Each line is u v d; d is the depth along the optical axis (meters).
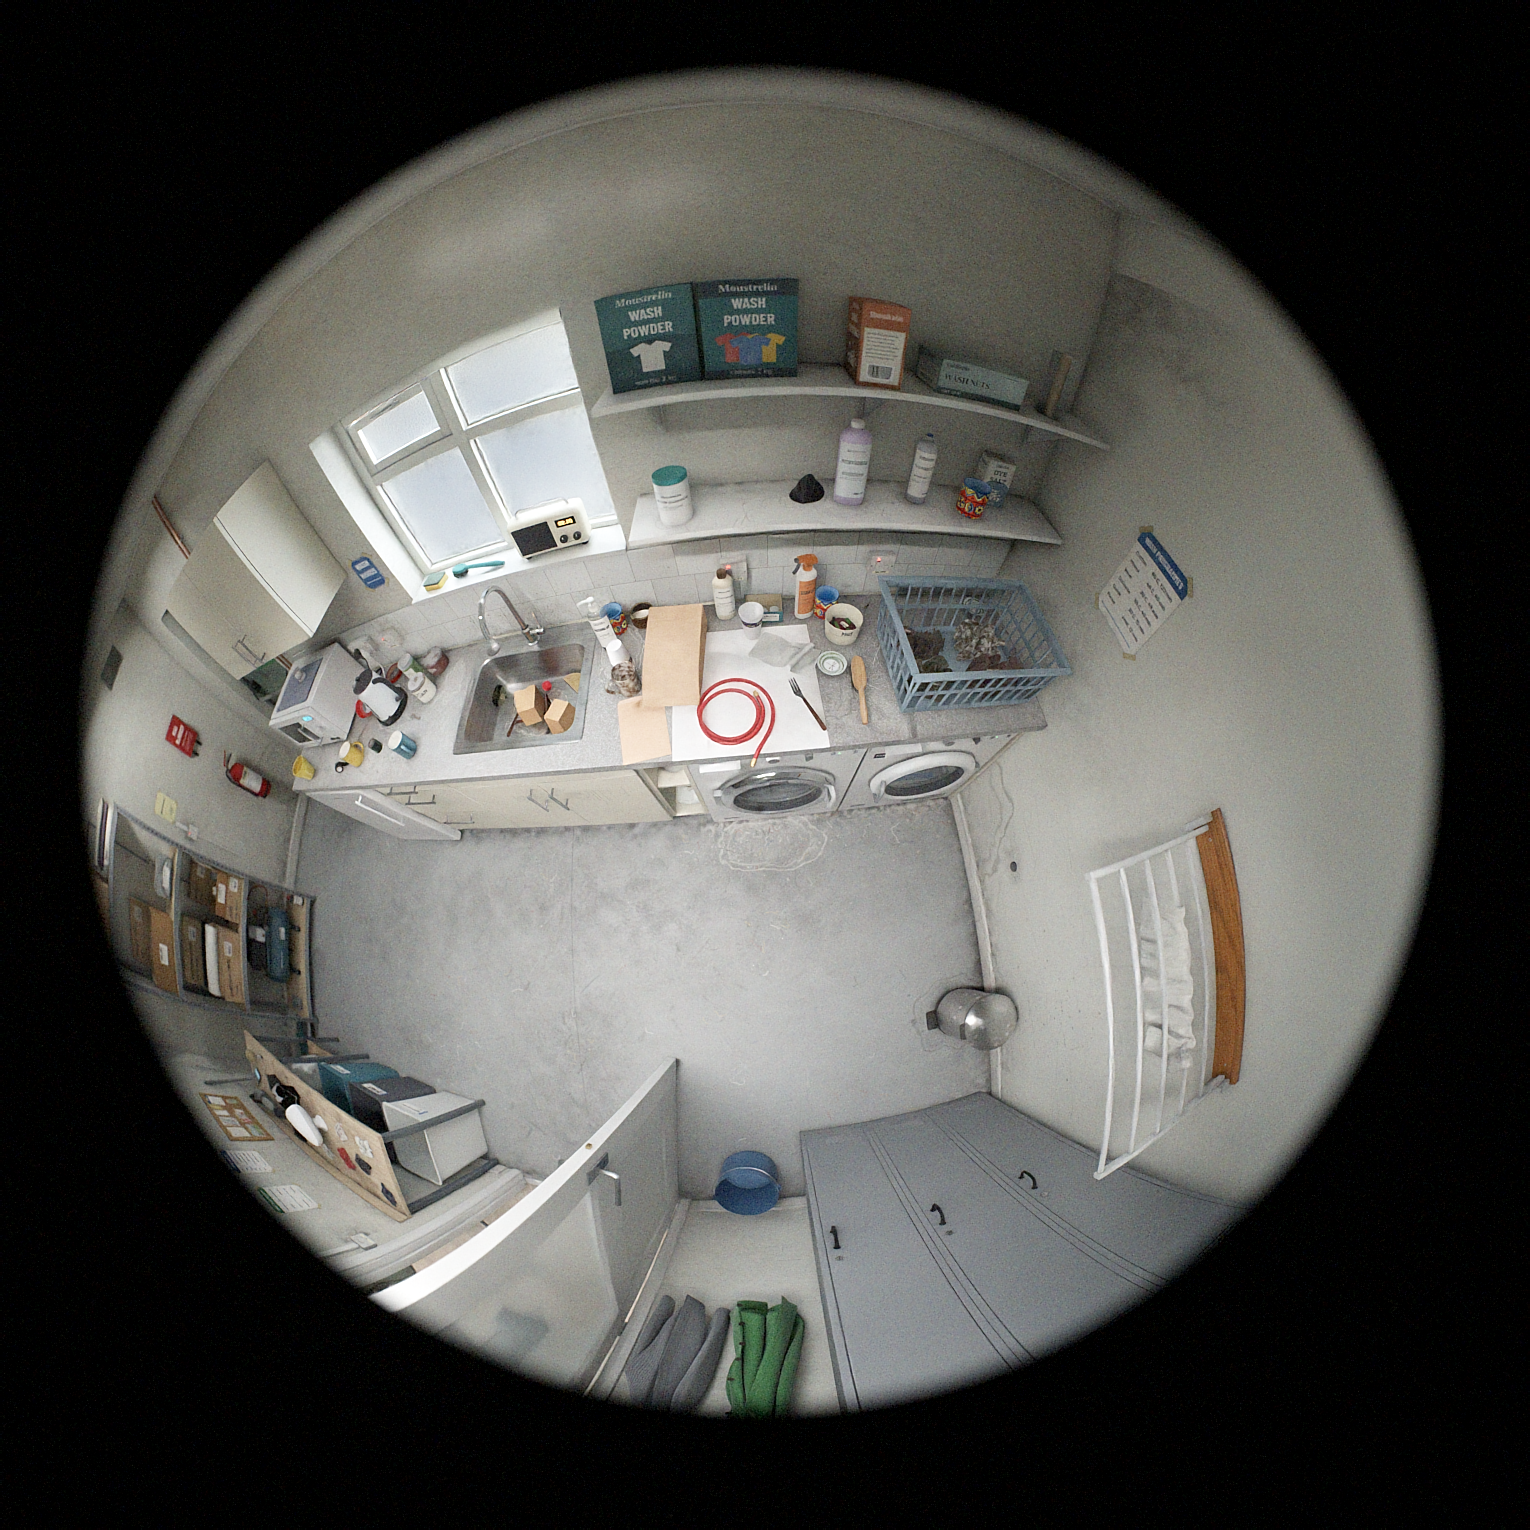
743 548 1.267
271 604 0.638
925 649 1.277
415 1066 1.364
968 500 0.927
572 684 1.512
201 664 0.850
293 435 0.417
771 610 1.431
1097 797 0.998
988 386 0.603
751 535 1.227
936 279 0.480
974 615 1.333
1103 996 0.854
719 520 0.957
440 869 1.926
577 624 1.459
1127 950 0.798
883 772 1.570
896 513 0.971
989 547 1.277
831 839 2.004
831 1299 0.297
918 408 0.833
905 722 1.250
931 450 0.836
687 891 1.907
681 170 0.220
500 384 0.727
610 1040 1.576
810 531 1.231
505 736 1.455
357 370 0.393
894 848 1.972
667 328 0.535
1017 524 0.979
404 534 1.041
